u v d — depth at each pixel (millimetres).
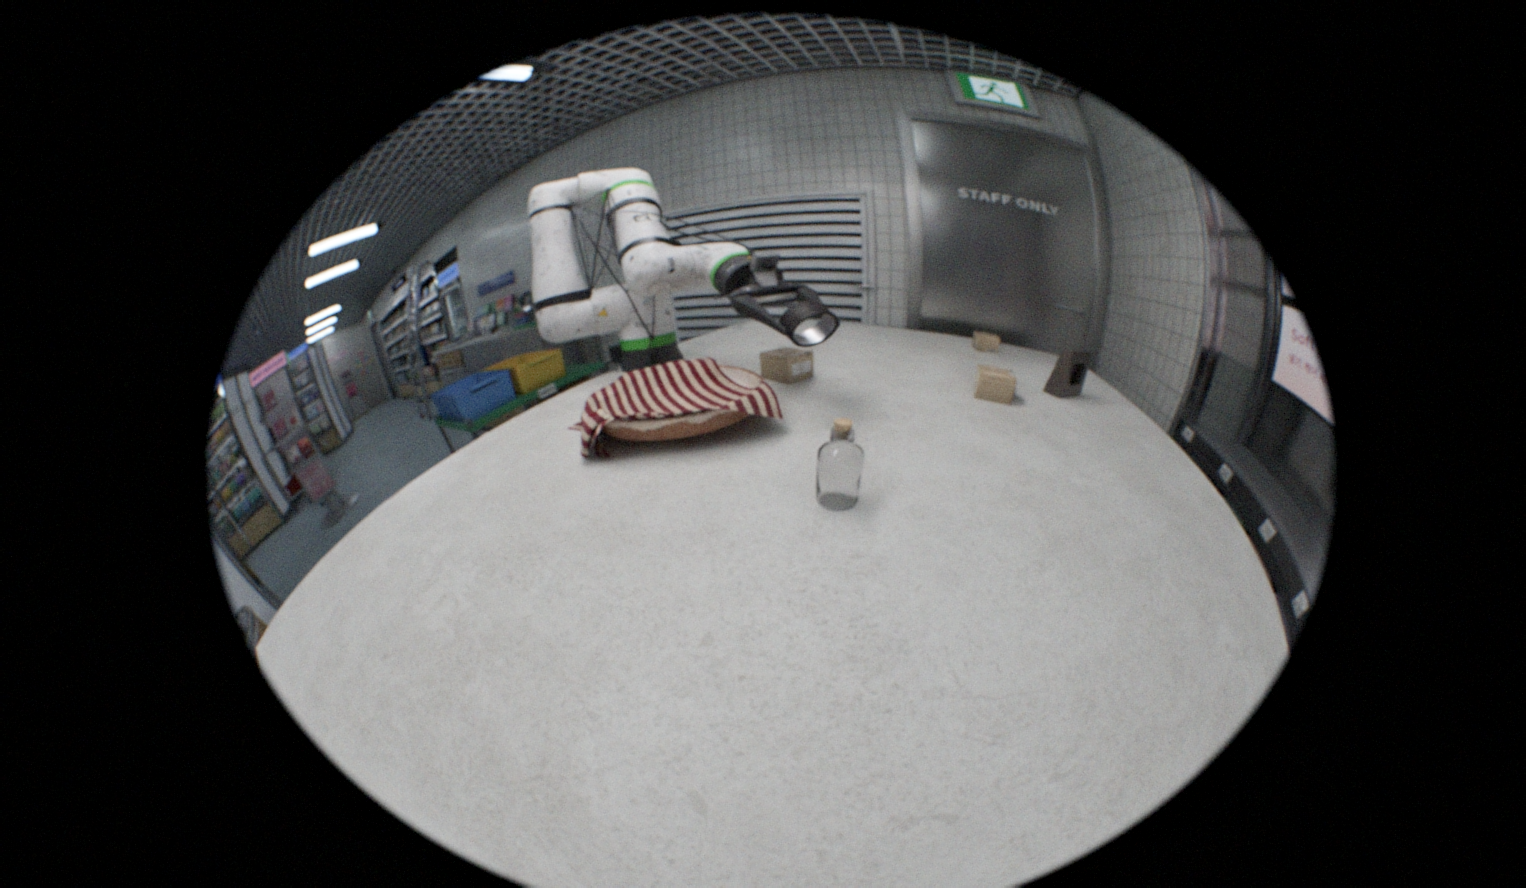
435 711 128
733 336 1110
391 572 249
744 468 414
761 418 529
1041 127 424
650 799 110
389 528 316
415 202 908
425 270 2148
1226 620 120
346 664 122
